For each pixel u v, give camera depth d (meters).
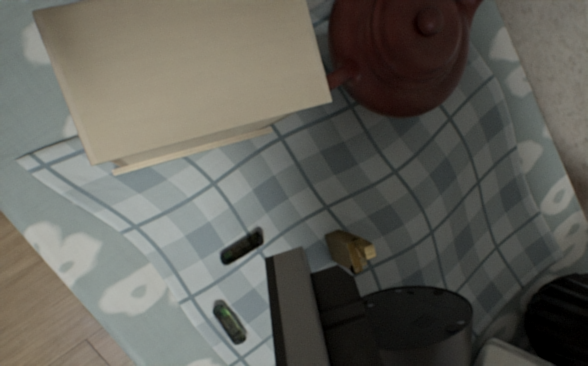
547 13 0.456
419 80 0.337
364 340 0.075
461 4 0.355
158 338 0.379
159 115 0.214
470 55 0.418
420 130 0.417
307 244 0.404
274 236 0.394
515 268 0.475
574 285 0.446
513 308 0.484
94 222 0.351
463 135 0.432
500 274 0.471
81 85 0.203
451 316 0.374
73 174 0.340
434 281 0.449
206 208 0.373
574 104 0.494
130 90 0.209
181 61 0.213
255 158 0.378
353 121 0.396
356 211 0.412
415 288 0.426
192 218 0.371
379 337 0.362
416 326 0.368
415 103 0.354
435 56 0.329
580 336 0.418
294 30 0.226
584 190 0.557
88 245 0.352
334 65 0.346
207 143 0.343
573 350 0.427
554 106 0.518
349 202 0.409
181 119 0.217
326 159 0.396
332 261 0.414
